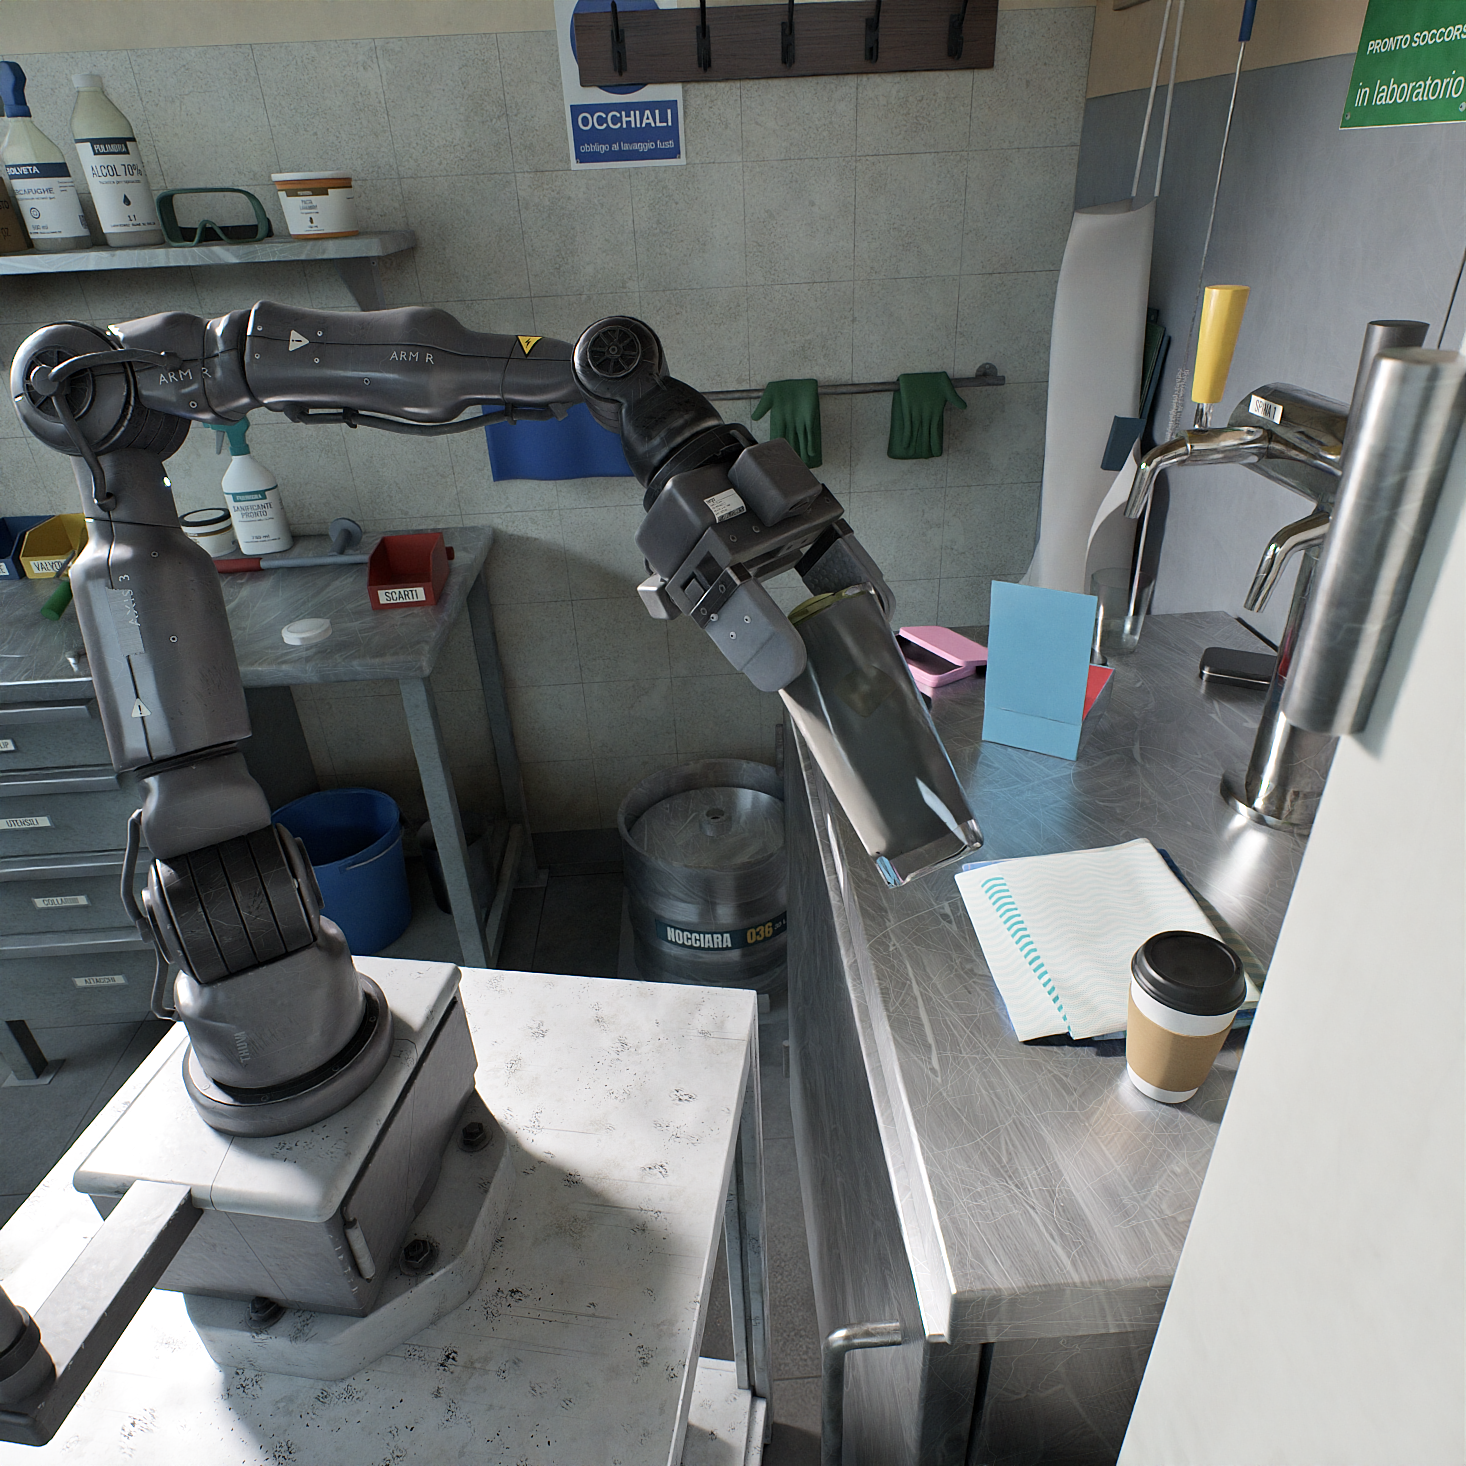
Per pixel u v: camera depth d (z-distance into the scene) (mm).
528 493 2003
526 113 1680
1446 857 175
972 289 1857
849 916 870
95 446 543
